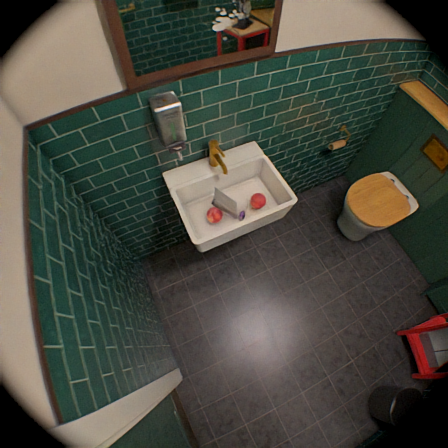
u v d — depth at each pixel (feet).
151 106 2.510
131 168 3.307
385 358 4.771
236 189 4.000
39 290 1.519
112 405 1.730
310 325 5.157
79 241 2.587
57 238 2.093
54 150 2.536
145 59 2.132
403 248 5.959
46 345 1.341
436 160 4.295
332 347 4.929
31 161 2.089
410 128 4.609
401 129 4.818
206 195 3.917
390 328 5.069
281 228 6.277
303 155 5.091
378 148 5.594
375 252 5.950
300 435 4.146
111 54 2.032
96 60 2.014
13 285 1.299
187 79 2.575
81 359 1.651
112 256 3.628
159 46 2.085
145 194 3.900
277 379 4.661
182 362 4.820
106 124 2.591
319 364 4.777
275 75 3.026
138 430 2.282
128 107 2.545
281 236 6.169
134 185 3.614
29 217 1.742
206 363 4.815
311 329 5.117
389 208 4.830
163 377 3.443
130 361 2.549
